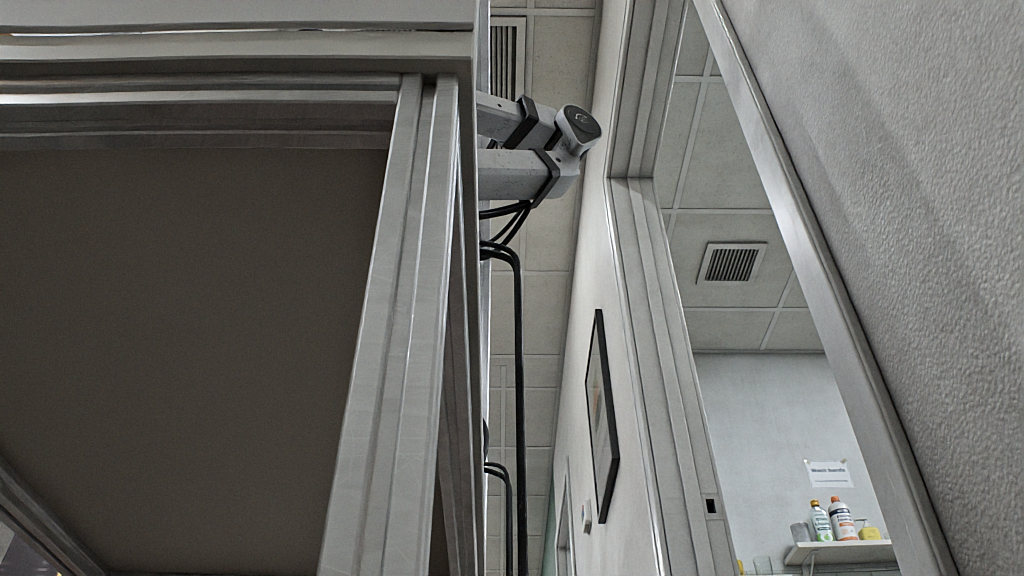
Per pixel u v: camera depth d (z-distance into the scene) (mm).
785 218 815
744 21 991
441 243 363
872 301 648
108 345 671
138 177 528
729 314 3551
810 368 3710
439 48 469
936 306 548
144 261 592
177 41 472
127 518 933
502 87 2608
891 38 607
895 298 609
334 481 276
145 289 616
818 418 3509
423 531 268
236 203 548
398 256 358
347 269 601
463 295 575
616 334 2082
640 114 2034
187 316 642
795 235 787
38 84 456
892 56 607
